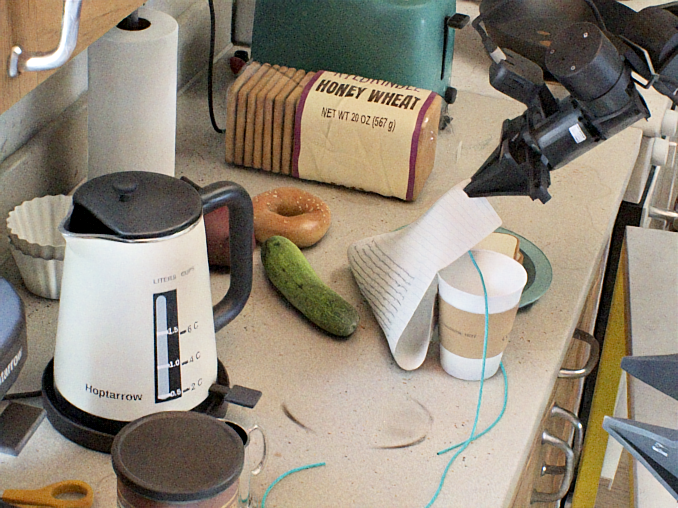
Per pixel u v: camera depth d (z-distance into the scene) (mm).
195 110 2020
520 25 2324
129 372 1351
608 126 1450
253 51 2006
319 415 1457
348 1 1906
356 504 1346
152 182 1367
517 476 1432
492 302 1464
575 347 2042
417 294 1501
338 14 1917
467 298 1465
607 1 2336
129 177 1332
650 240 1944
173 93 1680
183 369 1372
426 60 1926
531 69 1459
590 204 1872
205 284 1373
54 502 1297
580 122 1453
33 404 1436
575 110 1455
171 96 1676
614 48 1413
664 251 1922
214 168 1881
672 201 3465
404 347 1558
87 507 1307
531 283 1668
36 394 1440
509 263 1525
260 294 1637
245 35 2215
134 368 1350
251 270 1475
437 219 1527
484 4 2282
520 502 1776
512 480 1395
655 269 1881
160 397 1368
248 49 2211
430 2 1907
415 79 1930
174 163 1741
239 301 1483
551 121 1467
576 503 2172
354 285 1667
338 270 1692
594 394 2093
